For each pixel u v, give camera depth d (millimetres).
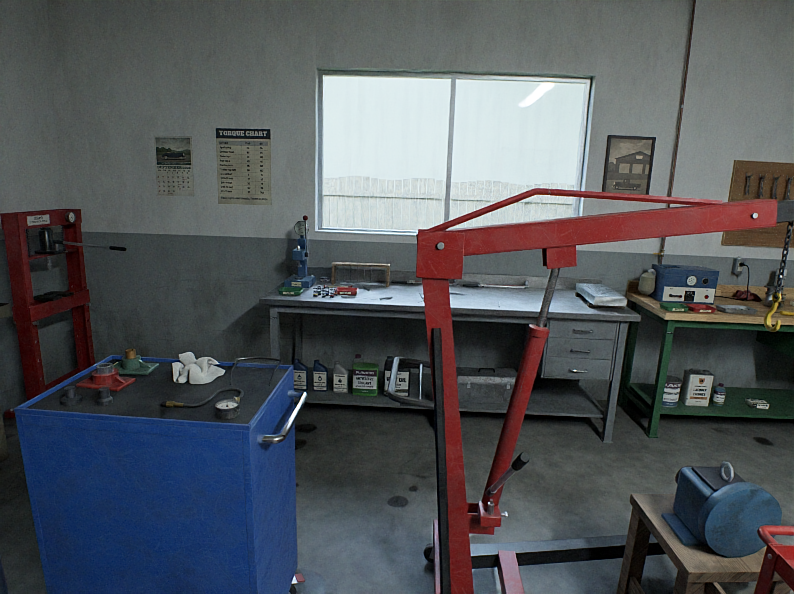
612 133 3566
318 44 3544
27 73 3447
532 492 2750
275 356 3319
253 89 3636
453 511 1705
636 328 3788
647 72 3463
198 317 4047
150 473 1369
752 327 3207
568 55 3469
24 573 2020
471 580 1763
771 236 3635
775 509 1525
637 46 3429
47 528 1433
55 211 3339
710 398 3664
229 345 4085
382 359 4038
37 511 1422
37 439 1367
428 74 3633
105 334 4127
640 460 3106
